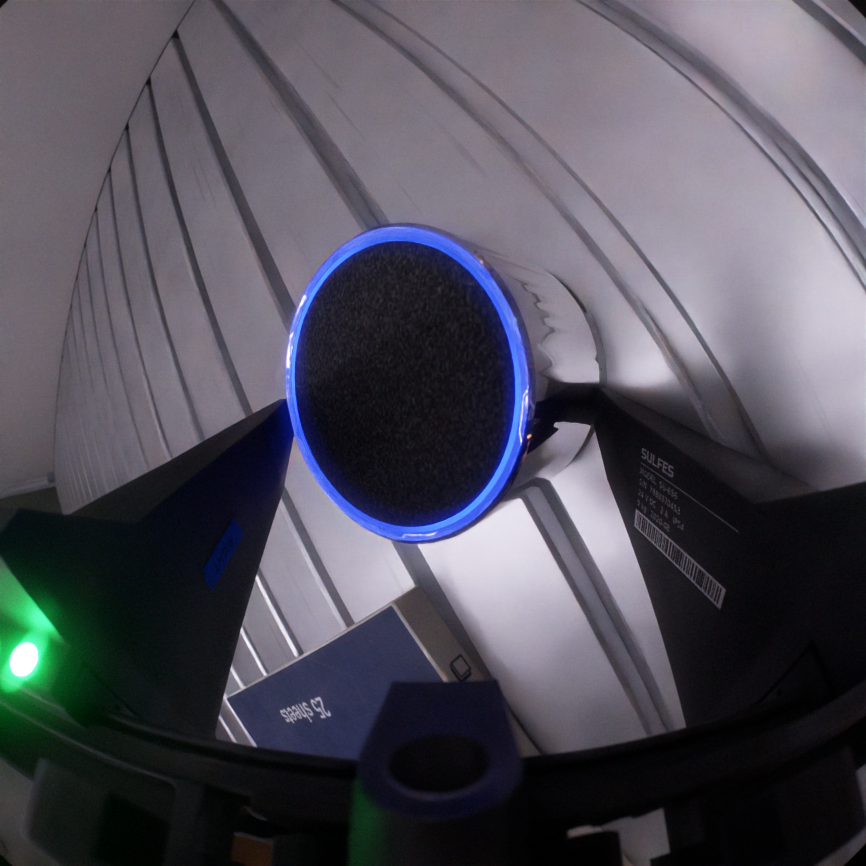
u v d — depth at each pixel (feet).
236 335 0.690
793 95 0.212
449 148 0.420
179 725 0.196
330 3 0.481
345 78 0.486
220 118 0.676
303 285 0.577
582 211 0.392
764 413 0.293
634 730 0.385
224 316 0.707
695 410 0.329
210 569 0.244
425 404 0.291
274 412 0.329
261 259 0.641
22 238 1.122
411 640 0.479
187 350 0.808
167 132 0.830
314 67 0.517
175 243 0.809
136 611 0.180
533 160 0.410
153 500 0.206
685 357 0.361
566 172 0.393
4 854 1.379
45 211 1.111
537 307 0.268
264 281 0.629
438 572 0.511
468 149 0.408
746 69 0.230
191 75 0.798
